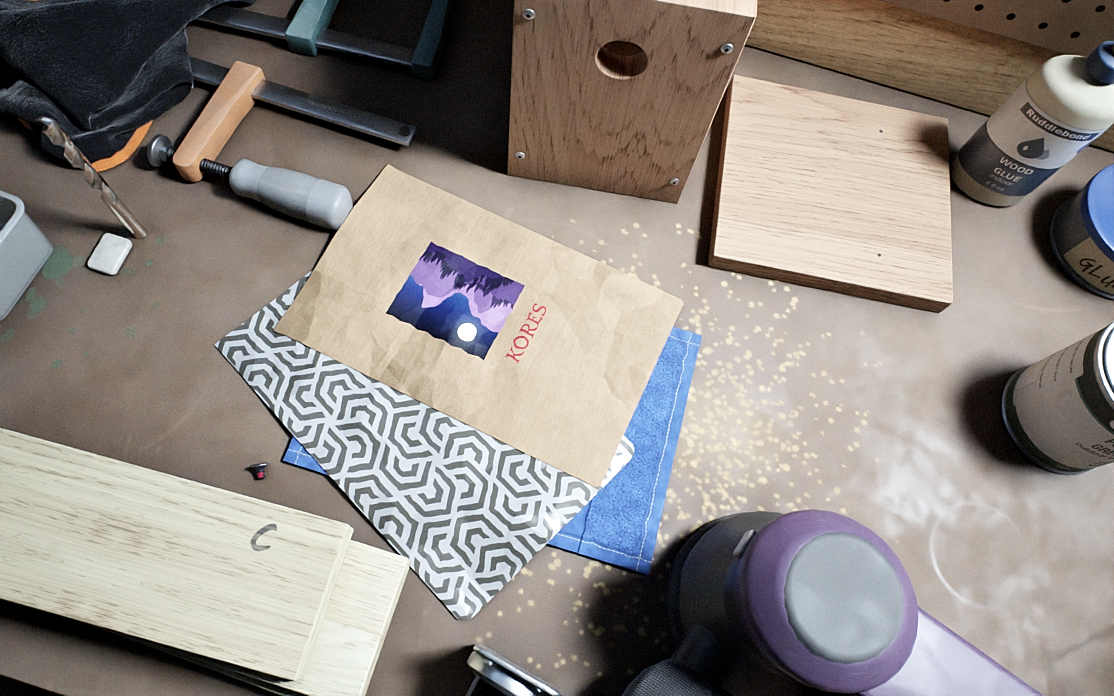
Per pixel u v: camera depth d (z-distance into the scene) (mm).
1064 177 649
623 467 519
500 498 503
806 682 371
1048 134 545
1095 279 597
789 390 555
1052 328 593
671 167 562
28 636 454
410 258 560
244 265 555
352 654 432
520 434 519
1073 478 548
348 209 560
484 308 551
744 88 630
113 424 505
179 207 568
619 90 494
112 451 498
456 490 503
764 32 652
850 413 552
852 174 607
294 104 592
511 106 524
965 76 634
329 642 433
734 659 434
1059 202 639
